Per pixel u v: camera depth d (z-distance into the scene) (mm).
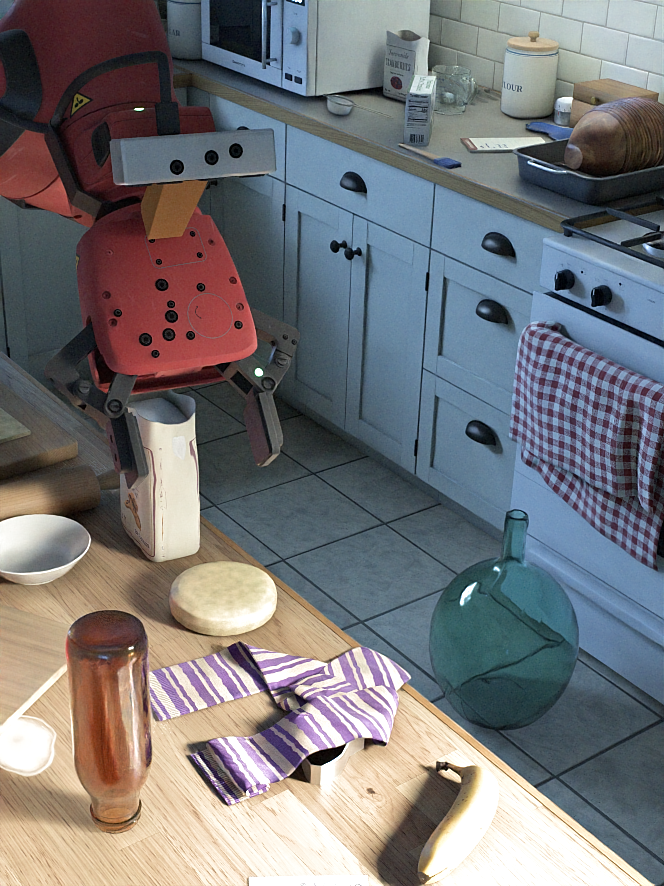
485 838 1231
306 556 3341
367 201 3369
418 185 3194
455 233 3130
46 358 3969
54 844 1208
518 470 2975
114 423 830
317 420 3972
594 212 2841
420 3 3680
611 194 2882
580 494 2818
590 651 2939
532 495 2958
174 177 761
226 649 1460
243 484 3646
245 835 1225
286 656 1442
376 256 3410
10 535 1617
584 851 1220
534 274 2952
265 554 3343
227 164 772
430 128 3252
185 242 863
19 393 2006
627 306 2615
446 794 1280
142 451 823
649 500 2571
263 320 887
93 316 842
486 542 3423
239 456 3785
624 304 2620
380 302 3445
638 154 2928
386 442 3566
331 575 3270
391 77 3627
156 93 870
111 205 863
